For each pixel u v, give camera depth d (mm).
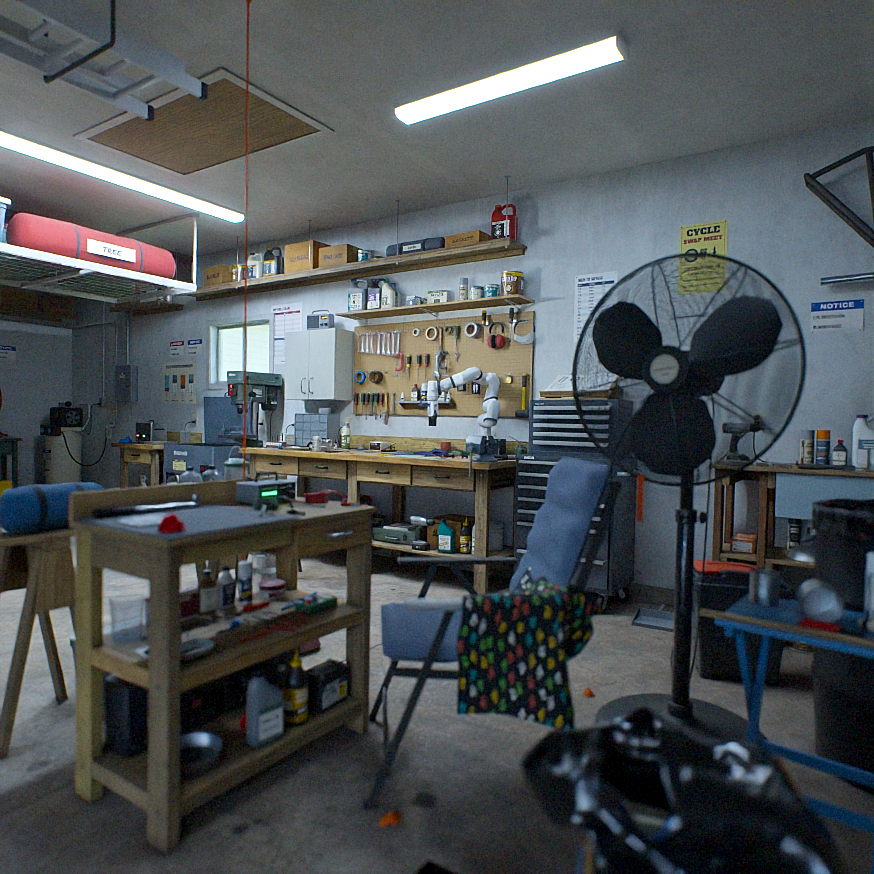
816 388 3583
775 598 1947
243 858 1664
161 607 1668
